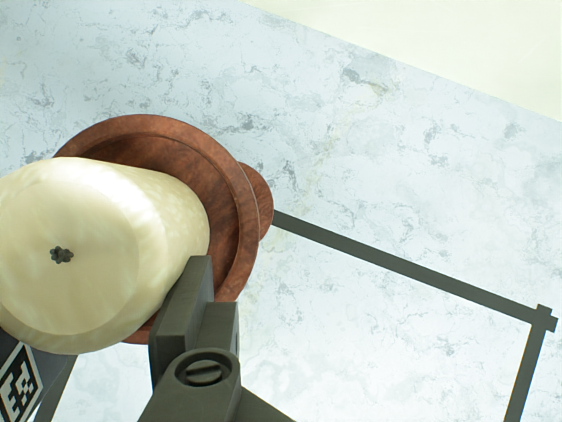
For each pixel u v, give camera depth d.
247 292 0.469
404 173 0.490
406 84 0.501
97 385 0.453
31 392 0.106
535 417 0.470
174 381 0.073
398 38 0.463
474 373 0.472
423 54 0.474
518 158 0.498
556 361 0.477
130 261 0.089
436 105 0.500
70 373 0.452
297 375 0.463
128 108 0.483
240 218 0.143
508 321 0.479
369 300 0.474
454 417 0.466
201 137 0.142
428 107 0.499
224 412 0.066
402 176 0.490
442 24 0.417
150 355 0.084
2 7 0.488
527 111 0.504
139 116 0.142
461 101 0.502
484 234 0.487
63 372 0.452
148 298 0.090
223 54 0.494
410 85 0.501
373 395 0.465
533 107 0.497
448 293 0.479
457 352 0.473
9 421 0.097
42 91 0.480
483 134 0.499
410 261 0.480
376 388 0.465
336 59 0.500
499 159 0.497
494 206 0.491
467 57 0.452
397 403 0.465
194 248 0.121
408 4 0.407
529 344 0.477
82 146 0.142
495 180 0.494
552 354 0.478
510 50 0.418
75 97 0.481
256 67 0.494
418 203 0.488
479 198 0.491
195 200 0.139
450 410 0.467
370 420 0.462
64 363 0.124
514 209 0.492
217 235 0.149
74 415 0.449
